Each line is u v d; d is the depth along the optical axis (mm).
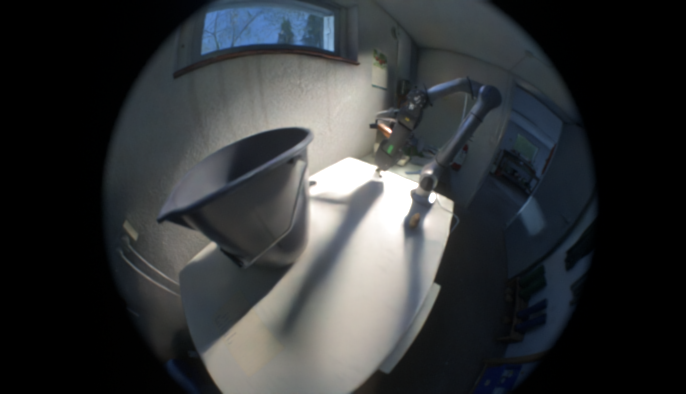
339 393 84
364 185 558
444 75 871
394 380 372
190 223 99
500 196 1950
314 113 552
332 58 410
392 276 290
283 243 218
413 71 992
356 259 327
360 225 408
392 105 1033
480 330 483
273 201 157
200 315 137
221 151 232
